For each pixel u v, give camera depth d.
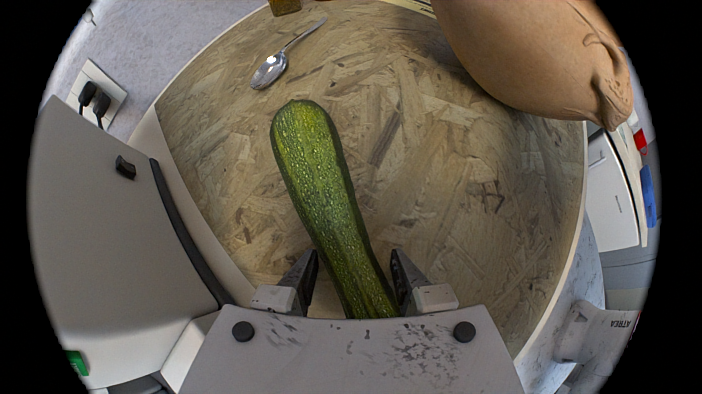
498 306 0.094
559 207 0.101
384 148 0.127
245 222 0.125
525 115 0.123
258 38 0.180
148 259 0.067
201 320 0.071
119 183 0.073
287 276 0.077
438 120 0.128
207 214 0.129
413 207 0.116
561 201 0.102
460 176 0.118
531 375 0.143
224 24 0.206
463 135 0.124
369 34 0.160
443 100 0.132
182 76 0.189
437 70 0.141
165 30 0.130
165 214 0.109
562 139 0.113
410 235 0.113
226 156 0.139
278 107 0.144
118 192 0.069
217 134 0.146
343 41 0.159
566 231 0.095
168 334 0.055
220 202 0.130
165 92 0.188
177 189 0.141
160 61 0.162
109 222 0.051
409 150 0.125
